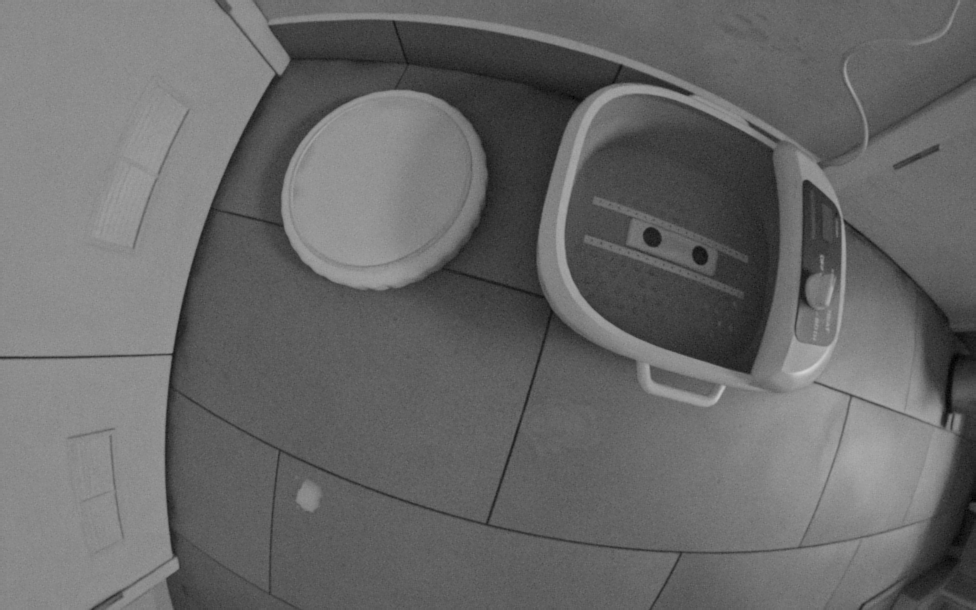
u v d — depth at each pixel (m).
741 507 0.398
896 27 0.088
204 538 0.390
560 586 0.392
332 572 0.391
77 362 0.216
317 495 0.399
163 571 0.333
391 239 0.384
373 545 0.396
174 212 0.346
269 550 0.393
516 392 0.411
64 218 0.169
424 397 0.410
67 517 0.157
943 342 0.413
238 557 0.390
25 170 0.094
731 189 0.402
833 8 0.129
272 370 0.411
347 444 0.405
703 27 0.245
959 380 0.353
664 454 0.405
